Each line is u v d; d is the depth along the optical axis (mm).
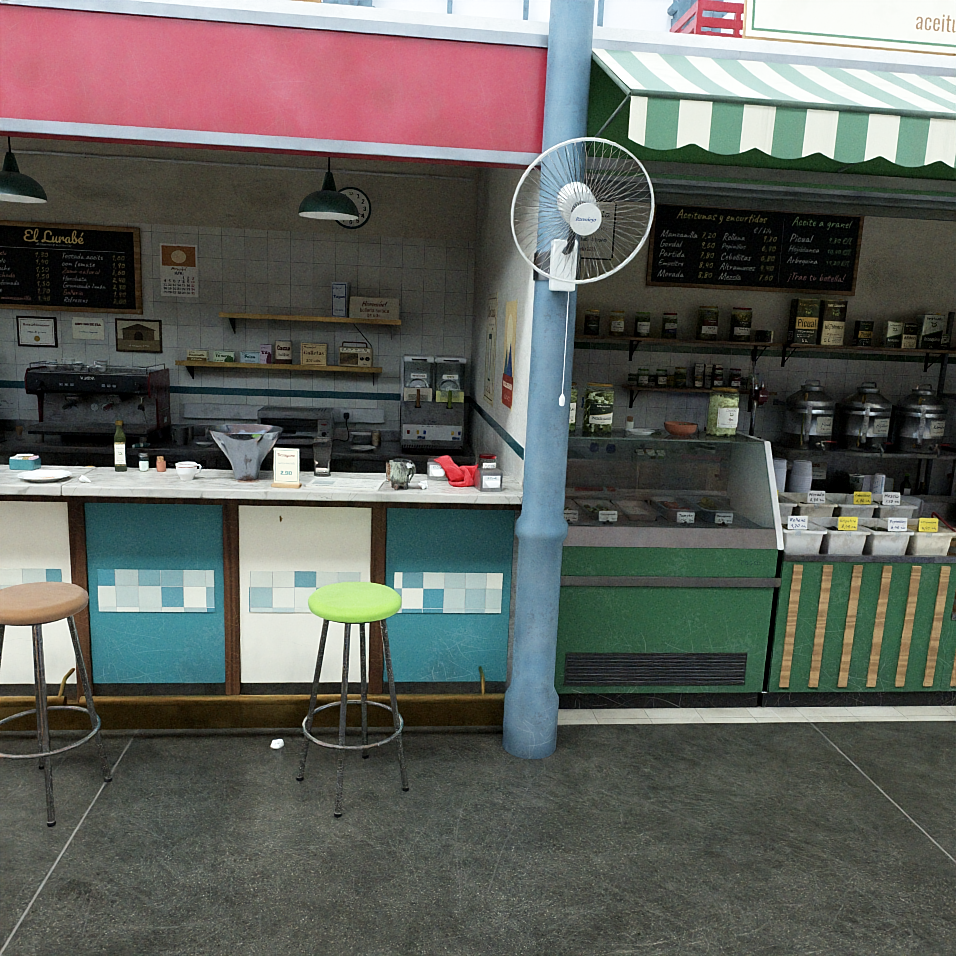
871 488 6158
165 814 2929
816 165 3257
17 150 5275
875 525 4130
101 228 5399
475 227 5680
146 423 5398
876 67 3197
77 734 3450
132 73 2945
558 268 3009
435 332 5780
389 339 5757
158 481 3290
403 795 3110
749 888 2671
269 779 3178
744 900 2614
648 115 2544
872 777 3381
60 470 3323
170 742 3418
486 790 3167
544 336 3127
